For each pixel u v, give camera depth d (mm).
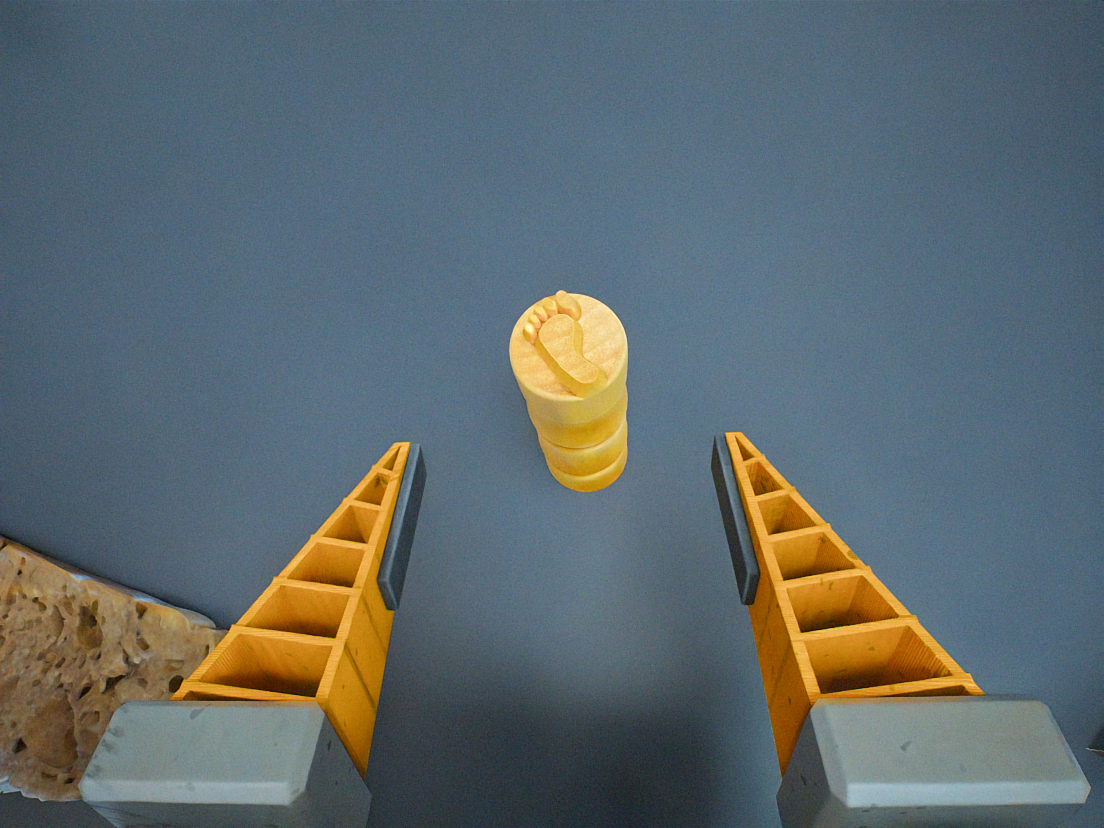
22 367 250
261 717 83
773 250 232
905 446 202
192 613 196
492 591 200
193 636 188
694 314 227
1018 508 192
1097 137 235
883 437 204
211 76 298
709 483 205
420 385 228
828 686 100
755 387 215
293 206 264
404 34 293
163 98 296
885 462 201
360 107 280
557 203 250
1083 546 186
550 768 181
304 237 258
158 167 280
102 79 306
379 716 190
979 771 73
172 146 284
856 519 196
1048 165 233
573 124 263
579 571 199
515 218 250
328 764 85
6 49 323
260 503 219
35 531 224
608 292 233
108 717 185
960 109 246
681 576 195
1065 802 71
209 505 221
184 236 265
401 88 281
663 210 244
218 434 230
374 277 247
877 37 263
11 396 246
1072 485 192
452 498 212
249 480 222
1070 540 187
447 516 210
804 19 271
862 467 201
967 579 186
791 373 215
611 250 240
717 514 201
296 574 109
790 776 89
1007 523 191
